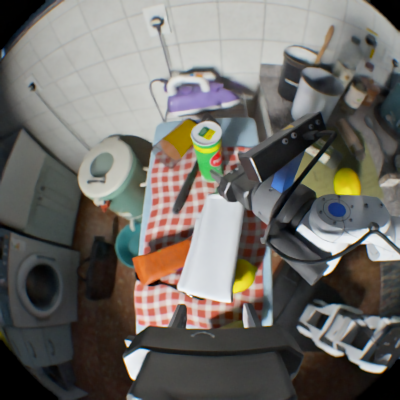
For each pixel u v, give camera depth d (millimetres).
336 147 516
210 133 405
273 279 1066
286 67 497
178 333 107
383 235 150
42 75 553
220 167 503
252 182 324
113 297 1237
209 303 438
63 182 1292
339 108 576
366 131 531
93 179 875
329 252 211
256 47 562
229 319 418
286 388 56
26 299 689
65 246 1415
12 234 726
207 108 658
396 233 173
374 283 1062
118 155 912
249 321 138
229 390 61
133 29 481
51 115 804
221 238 403
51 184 1155
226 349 91
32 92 618
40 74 543
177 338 102
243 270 395
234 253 374
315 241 218
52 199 1161
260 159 185
